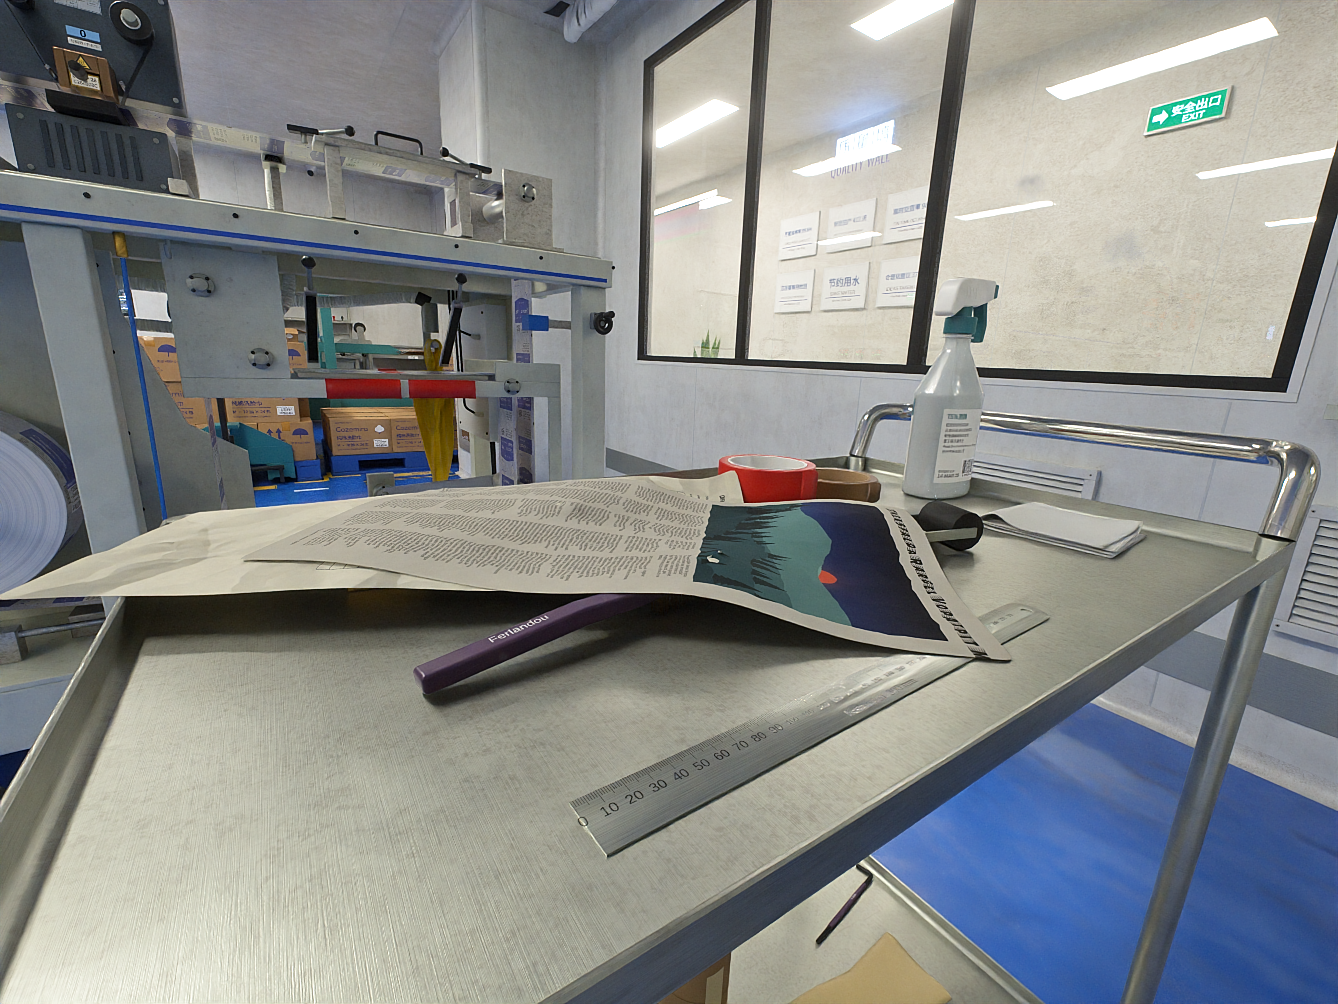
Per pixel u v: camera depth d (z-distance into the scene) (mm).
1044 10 3265
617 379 4059
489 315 2189
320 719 239
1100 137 3522
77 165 1192
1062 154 3695
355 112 5098
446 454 2336
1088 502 628
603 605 311
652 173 3584
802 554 419
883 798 180
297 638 303
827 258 5302
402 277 1826
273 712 242
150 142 1243
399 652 293
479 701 255
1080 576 446
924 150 4440
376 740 227
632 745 231
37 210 1044
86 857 171
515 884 168
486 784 207
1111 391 1670
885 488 740
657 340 7754
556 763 219
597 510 457
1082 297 3687
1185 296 3275
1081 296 3691
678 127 5107
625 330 3898
